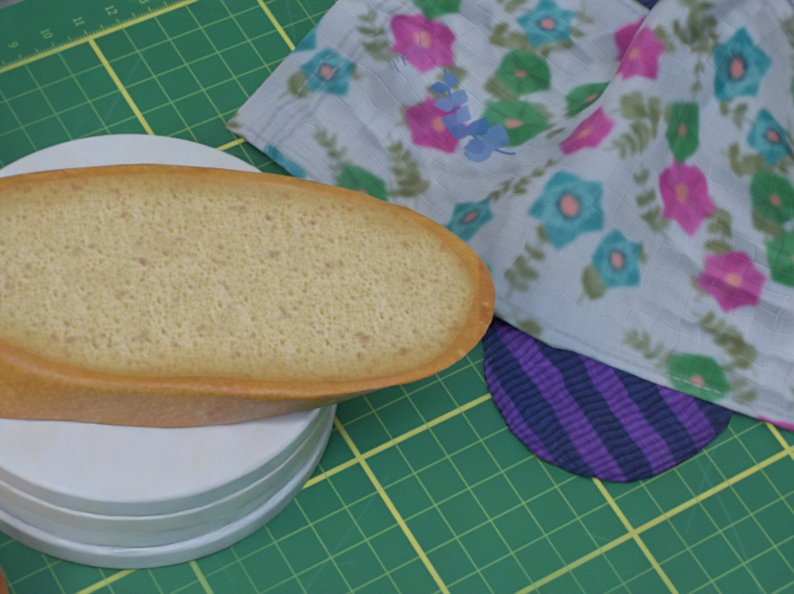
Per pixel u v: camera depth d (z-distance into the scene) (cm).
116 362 41.7
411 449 48.0
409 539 46.6
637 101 50.8
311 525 46.5
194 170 44.5
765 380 49.9
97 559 44.8
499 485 47.7
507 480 47.8
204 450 43.0
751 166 53.2
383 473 47.5
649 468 48.2
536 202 49.8
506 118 53.4
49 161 46.6
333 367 42.2
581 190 49.8
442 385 49.0
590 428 48.5
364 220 44.4
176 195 44.1
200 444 43.0
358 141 52.2
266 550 46.0
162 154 47.1
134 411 42.3
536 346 49.4
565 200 49.7
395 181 52.0
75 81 52.7
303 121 52.3
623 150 50.3
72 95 52.4
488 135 53.0
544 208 49.7
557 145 51.4
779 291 51.4
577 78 54.3
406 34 54.4
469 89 53.9
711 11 51.9
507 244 49.5
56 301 42.3
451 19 55.0
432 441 48.1
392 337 42.8
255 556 45.9
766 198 52.9
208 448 43.0
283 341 42.4
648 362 49.5
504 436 48.5
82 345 41.8
